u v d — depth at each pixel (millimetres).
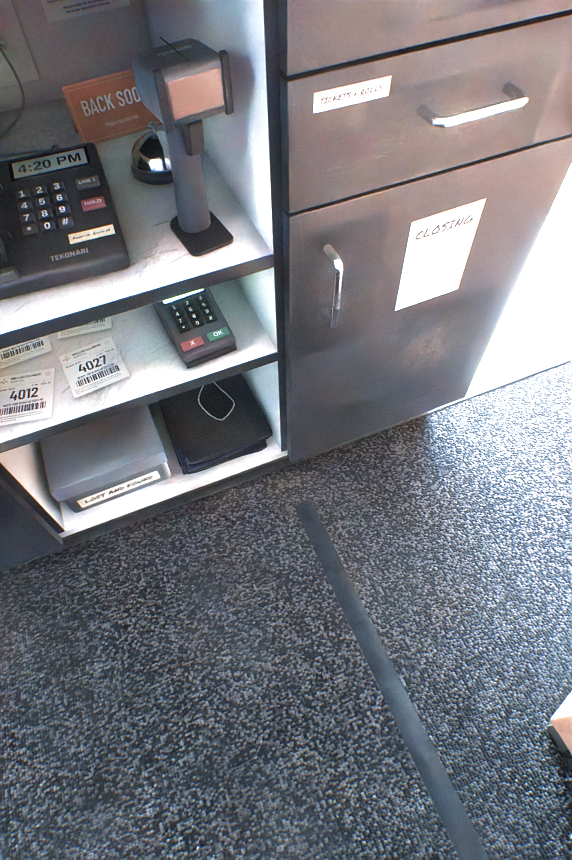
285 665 846
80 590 934
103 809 750
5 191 594
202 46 449
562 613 869
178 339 702
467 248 669
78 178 603
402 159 526
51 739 804
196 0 541
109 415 691
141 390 694
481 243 672
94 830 737
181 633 883
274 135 476
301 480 1037
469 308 777
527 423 1085
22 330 538
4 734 811
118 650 872
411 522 974
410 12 419
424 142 520
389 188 549
